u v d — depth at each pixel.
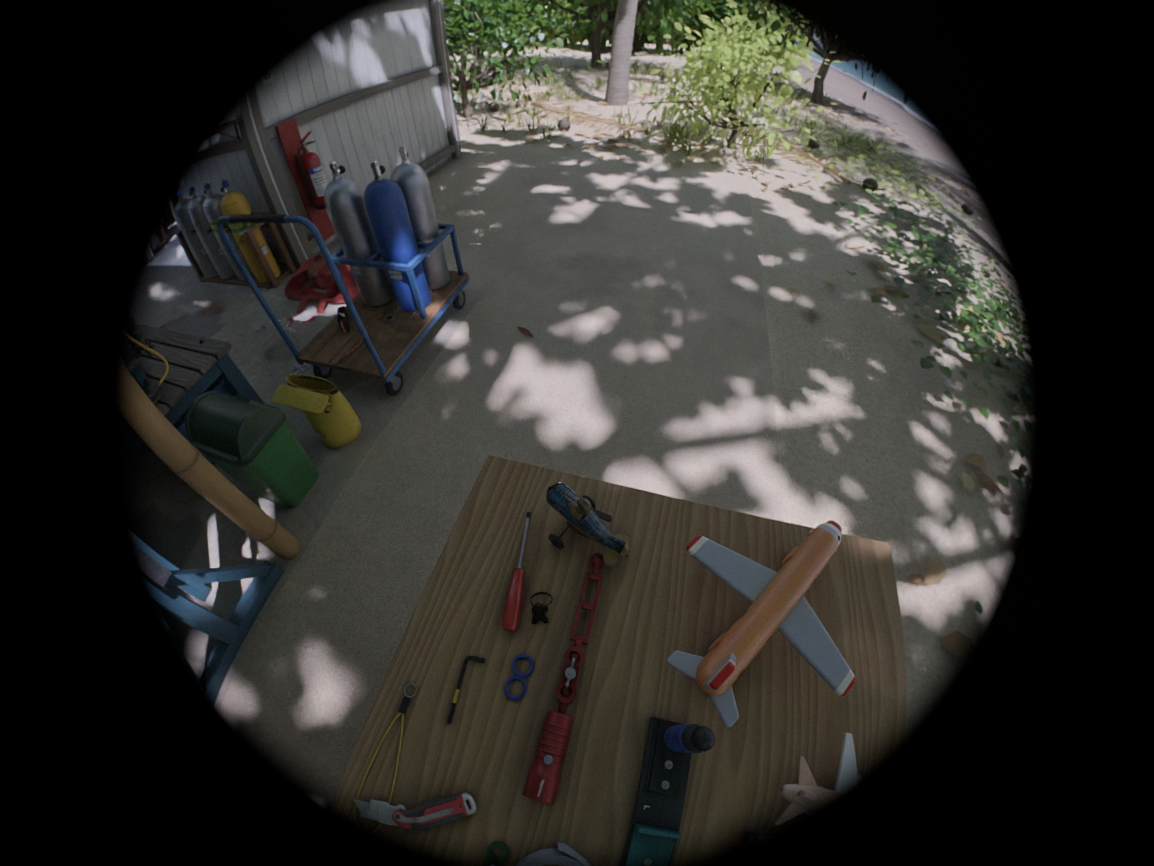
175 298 2.674
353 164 3.096
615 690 0.536
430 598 0.615
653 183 3.917
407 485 1.661
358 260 1.901
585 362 2.162
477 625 0.591
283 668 1.186
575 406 1.955
